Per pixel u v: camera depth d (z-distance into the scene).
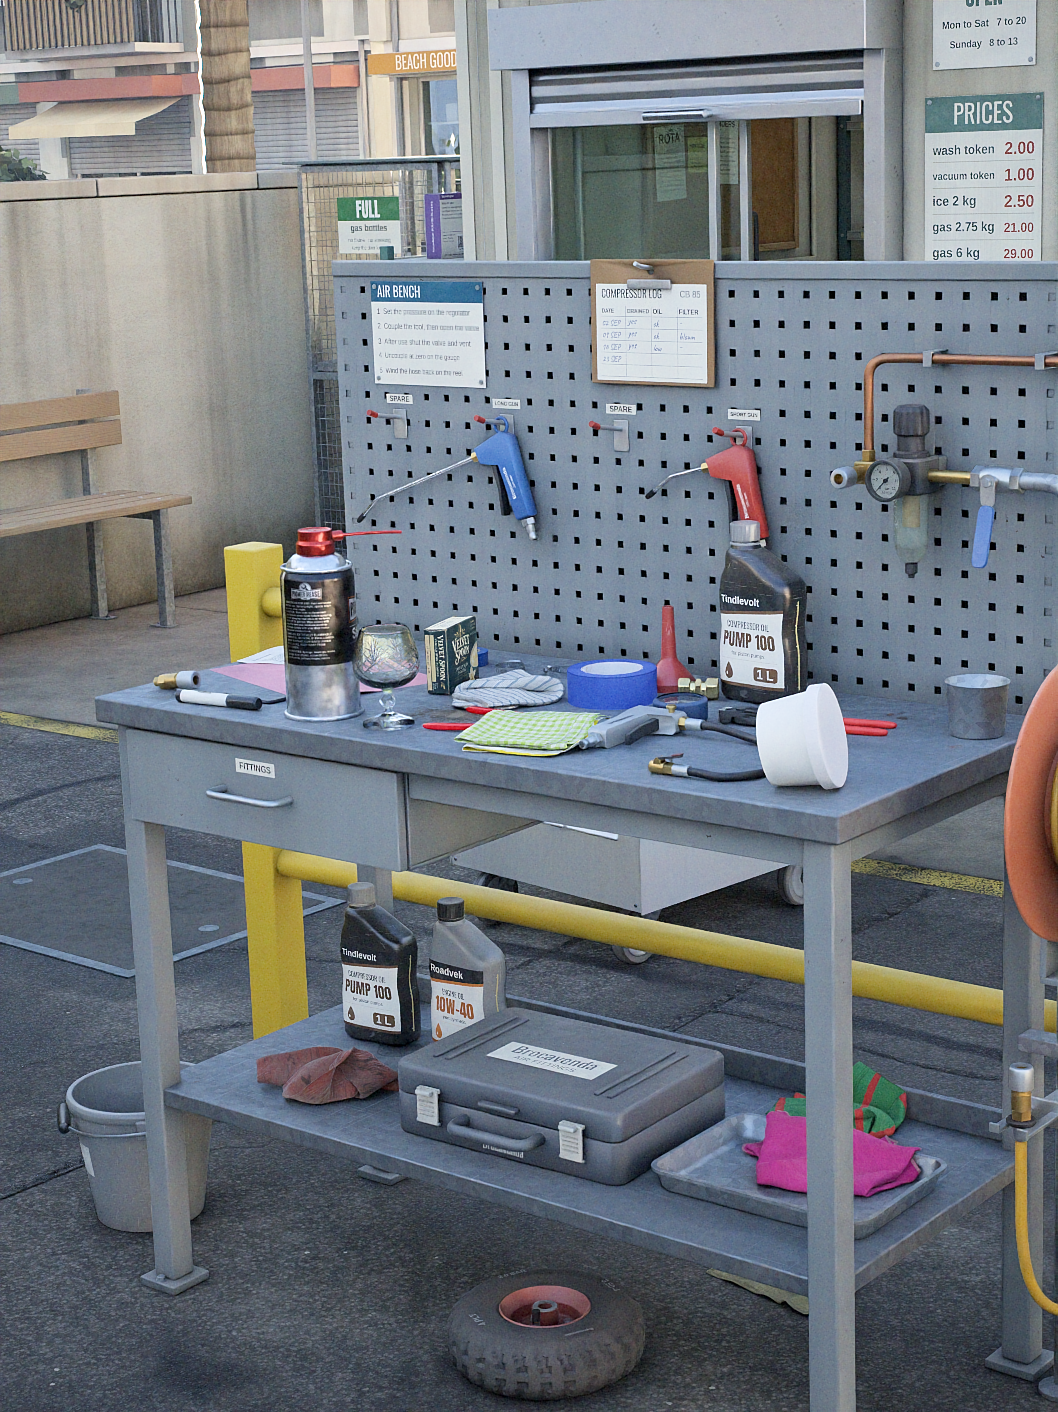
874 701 3.232
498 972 3.546
